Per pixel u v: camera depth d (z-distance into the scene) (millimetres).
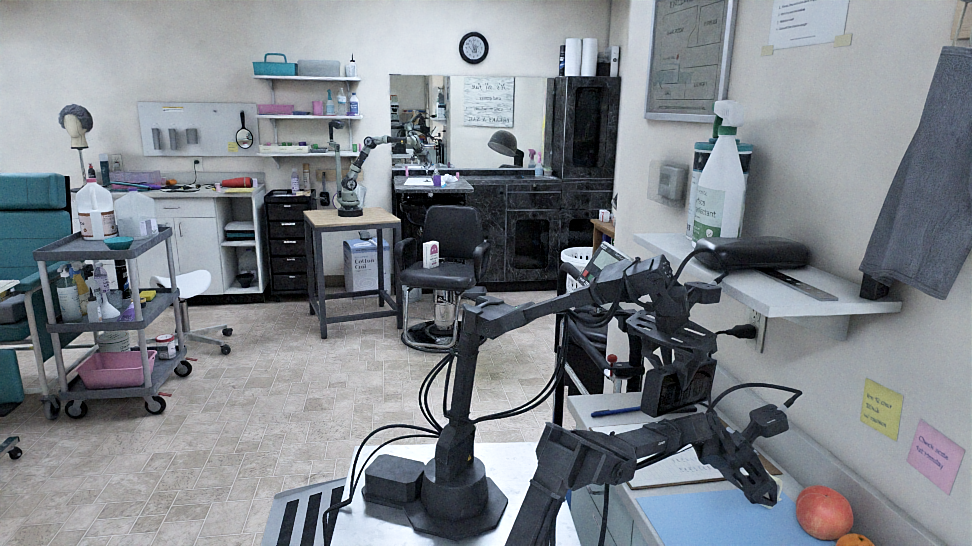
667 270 922
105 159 4655
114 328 2897
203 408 3159
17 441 2684
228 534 2247
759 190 1285
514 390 3407
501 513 1221
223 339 4070
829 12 1069
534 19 4932
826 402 1103
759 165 1283
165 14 4538
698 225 1231
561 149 4944
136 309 2901
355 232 5170
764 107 1261
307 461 2709
